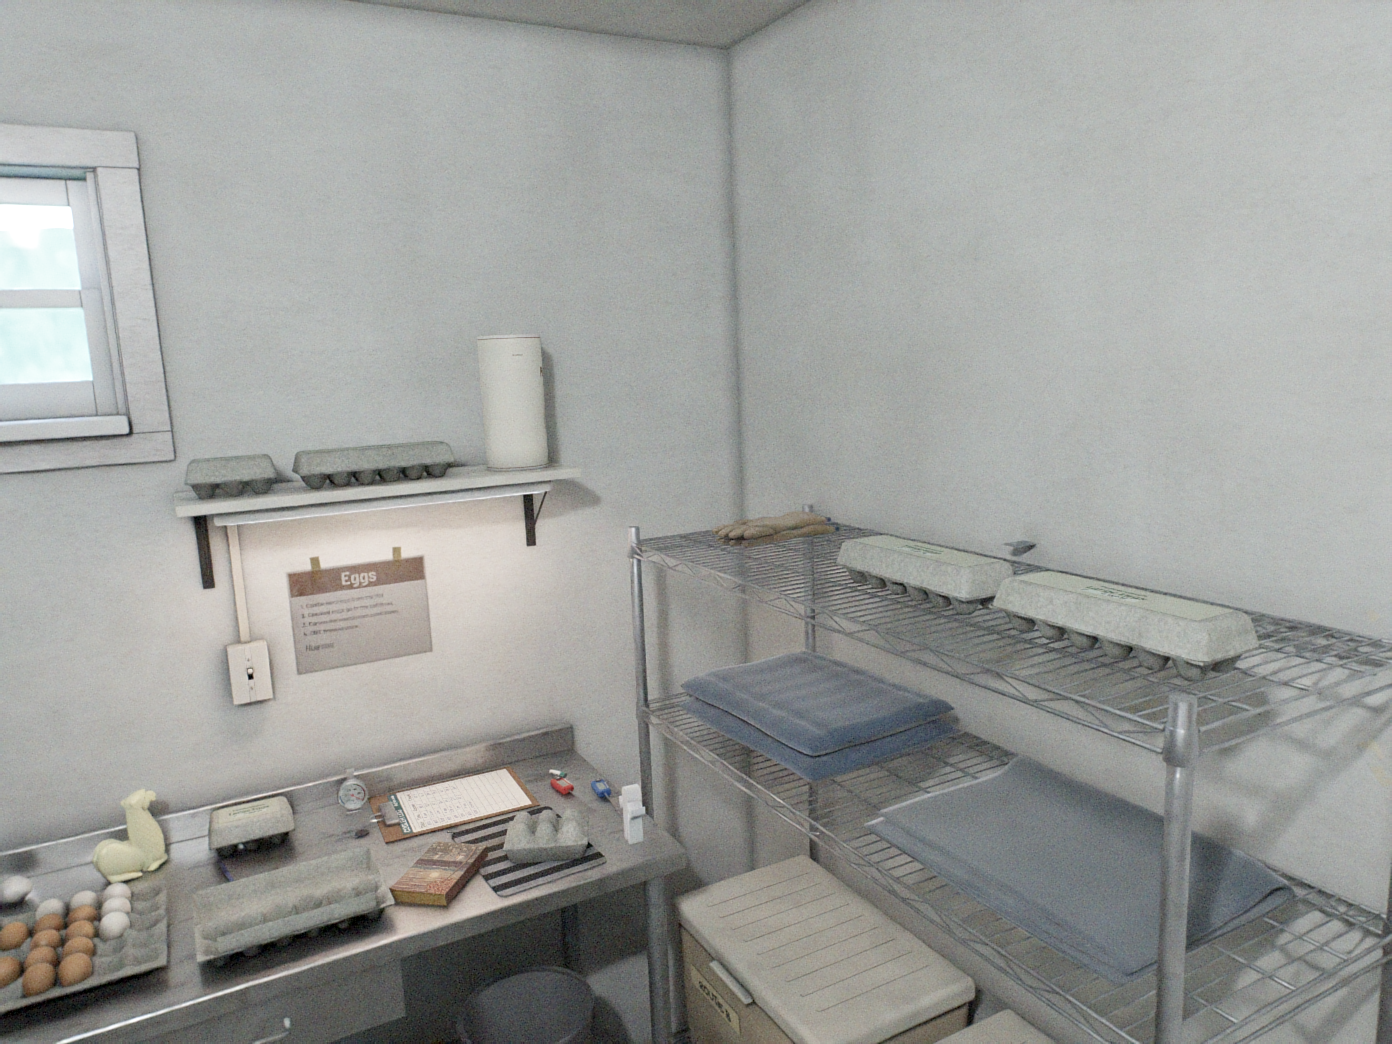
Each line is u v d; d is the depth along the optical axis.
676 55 2.287
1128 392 1.479
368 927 1.623
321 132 1.947
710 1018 2.045
